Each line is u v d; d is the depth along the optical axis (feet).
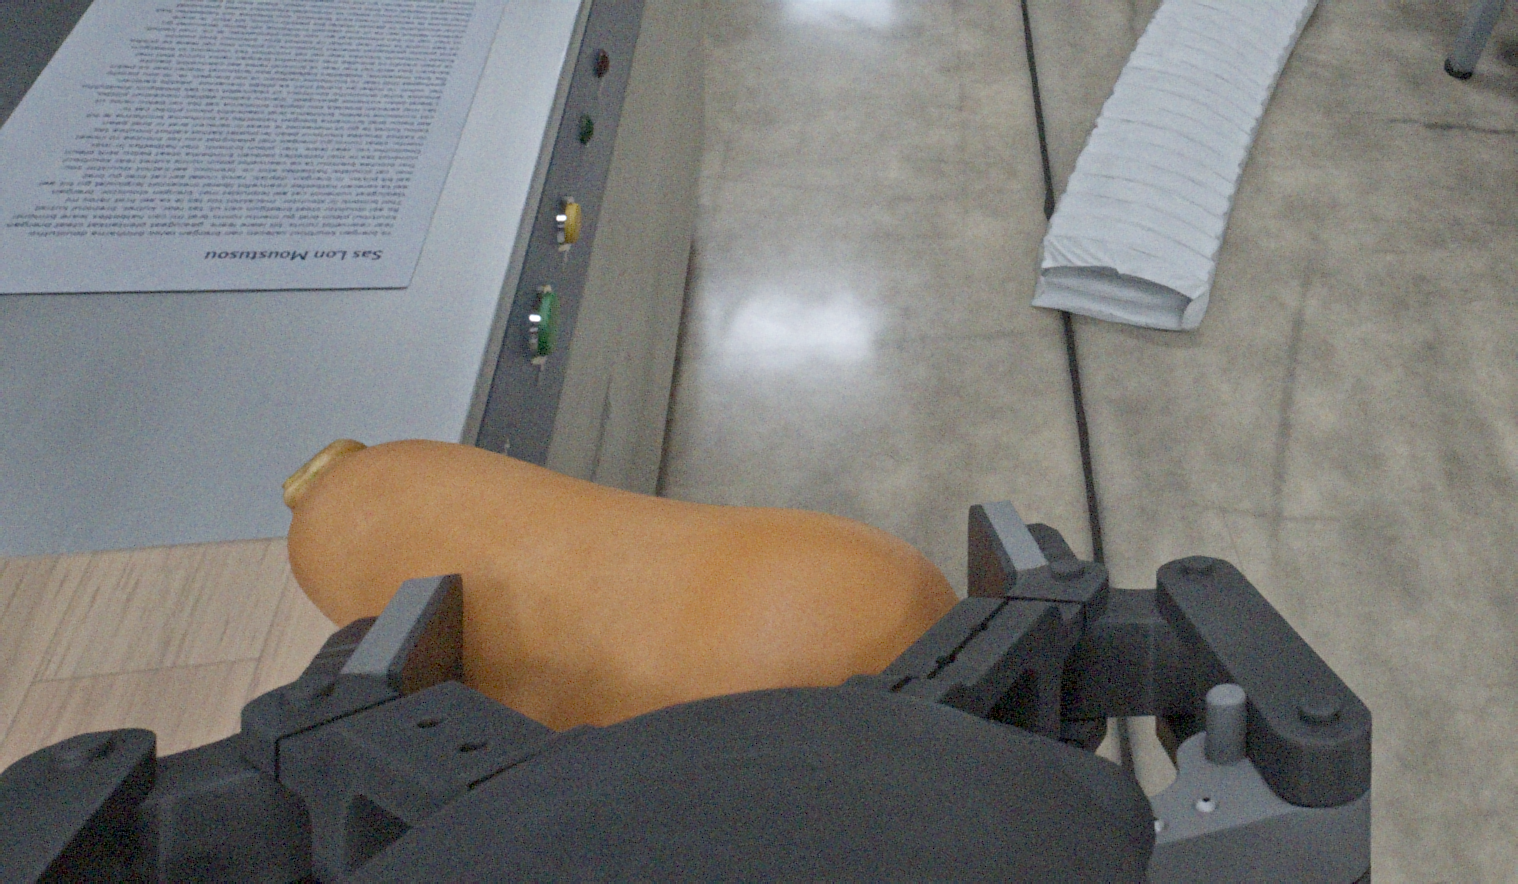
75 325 1.636
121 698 1.034
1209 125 5.968
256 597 1.117
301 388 1.656
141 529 1.479
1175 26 6.472
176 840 0.453
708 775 0.289
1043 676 0.538
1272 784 0.473
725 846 0.262
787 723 0.315
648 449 3.666
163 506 1.504
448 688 0.466
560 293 2.258
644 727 0.312
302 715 0.478
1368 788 0.476
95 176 1.798
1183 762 0.494
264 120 1.947
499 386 1.841
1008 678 0.502
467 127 2.050
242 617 1.102
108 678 1.042
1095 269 5.533
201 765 0.473
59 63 1.922
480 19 2.231
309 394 1.653
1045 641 0.540
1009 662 0.503
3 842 0.398
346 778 0.432
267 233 1.805
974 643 0.506
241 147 1.900
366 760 0.424
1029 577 0.615
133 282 1.696
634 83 3.035
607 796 0.284
